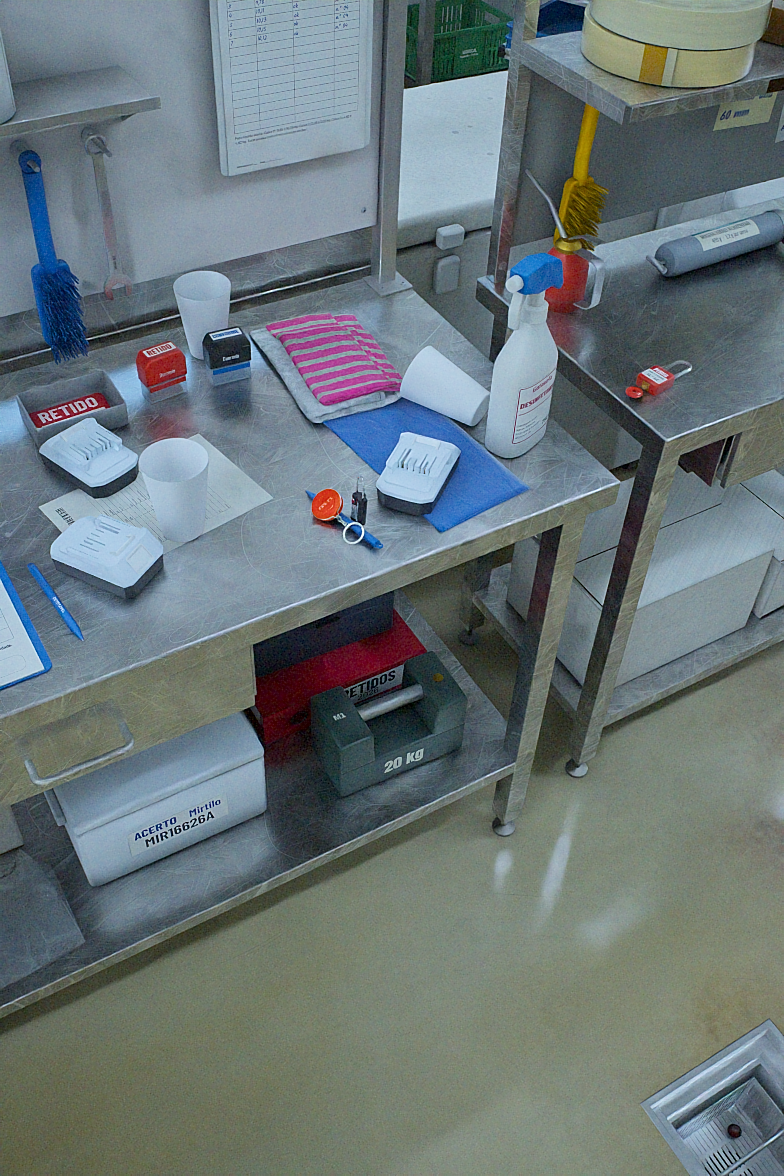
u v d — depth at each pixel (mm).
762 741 2242
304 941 1900
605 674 1933
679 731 2251
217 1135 1672
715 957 1909
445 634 2411
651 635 2039
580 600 1997
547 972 1878
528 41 1518
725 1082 1803
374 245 1739
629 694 2094
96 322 1625
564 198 1718
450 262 2032
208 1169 1637
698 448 1712
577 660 2080
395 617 2011
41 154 1373
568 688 2099
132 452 1409
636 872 2020
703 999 1855
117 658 1208
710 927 1949
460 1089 1736
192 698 1305
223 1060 1752
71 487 1401
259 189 1562
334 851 1759
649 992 1860
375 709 1790
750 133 1886
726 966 1898
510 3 4184
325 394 1508
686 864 2036
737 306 1775
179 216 1526
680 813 2113
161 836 1687
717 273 1847
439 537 1364
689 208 2297
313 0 1398
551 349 1405
